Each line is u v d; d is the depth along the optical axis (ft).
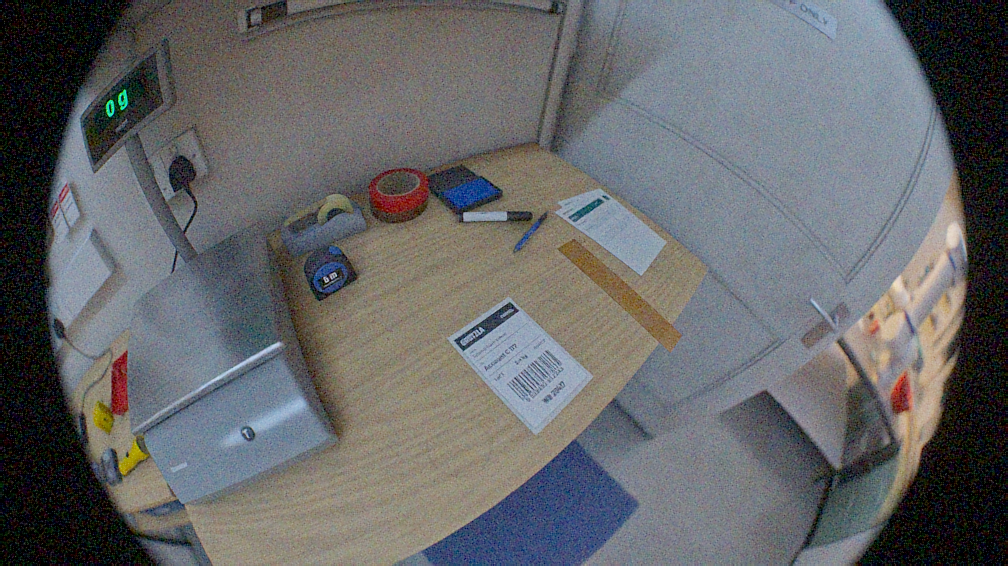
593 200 2.022
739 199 1.621
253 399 0.628
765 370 1.793
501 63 1.824
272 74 0.914
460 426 0.950
